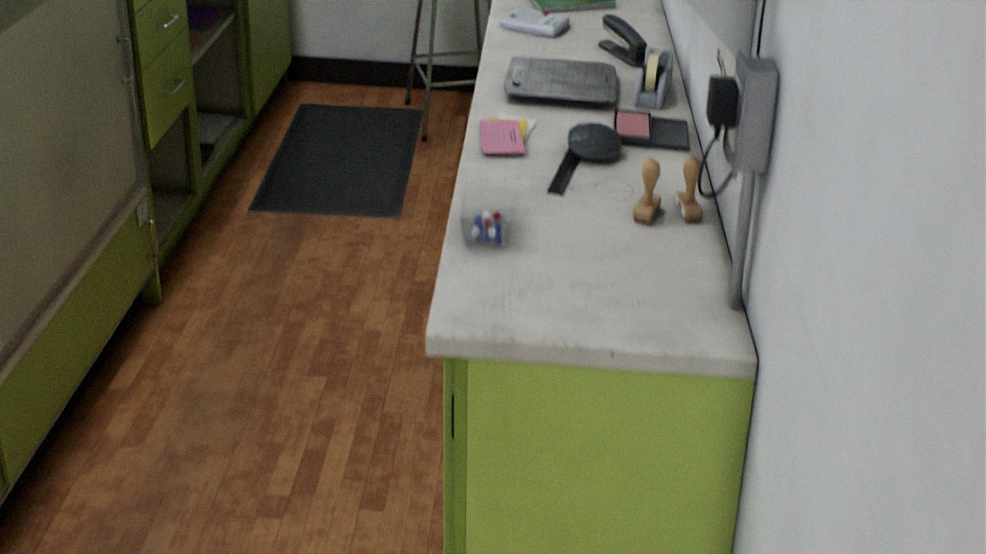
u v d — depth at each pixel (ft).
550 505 4.416
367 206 12.036
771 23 4.110
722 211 5.049
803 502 3.340
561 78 6.368
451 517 4.657
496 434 4.294
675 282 4.535
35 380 7.760
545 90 6.188
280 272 10.817
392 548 7.613
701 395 4.153
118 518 7.767
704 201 5.207
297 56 15.253
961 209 2.178
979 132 2.104
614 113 5.986
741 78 3.963
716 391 4.141
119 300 9.259
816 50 3.405
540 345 4.107
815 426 3.235
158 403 8.928
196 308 10.190
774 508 3.732
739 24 4.482
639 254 4.731
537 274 4.549
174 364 9.407
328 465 8.345
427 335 4.128
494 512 4.451
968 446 2.096
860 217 2.865
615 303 4.373
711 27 4.496
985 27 2.095
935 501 2.254
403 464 8.387
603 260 4.673
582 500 4.395
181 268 10.812
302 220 11.786
